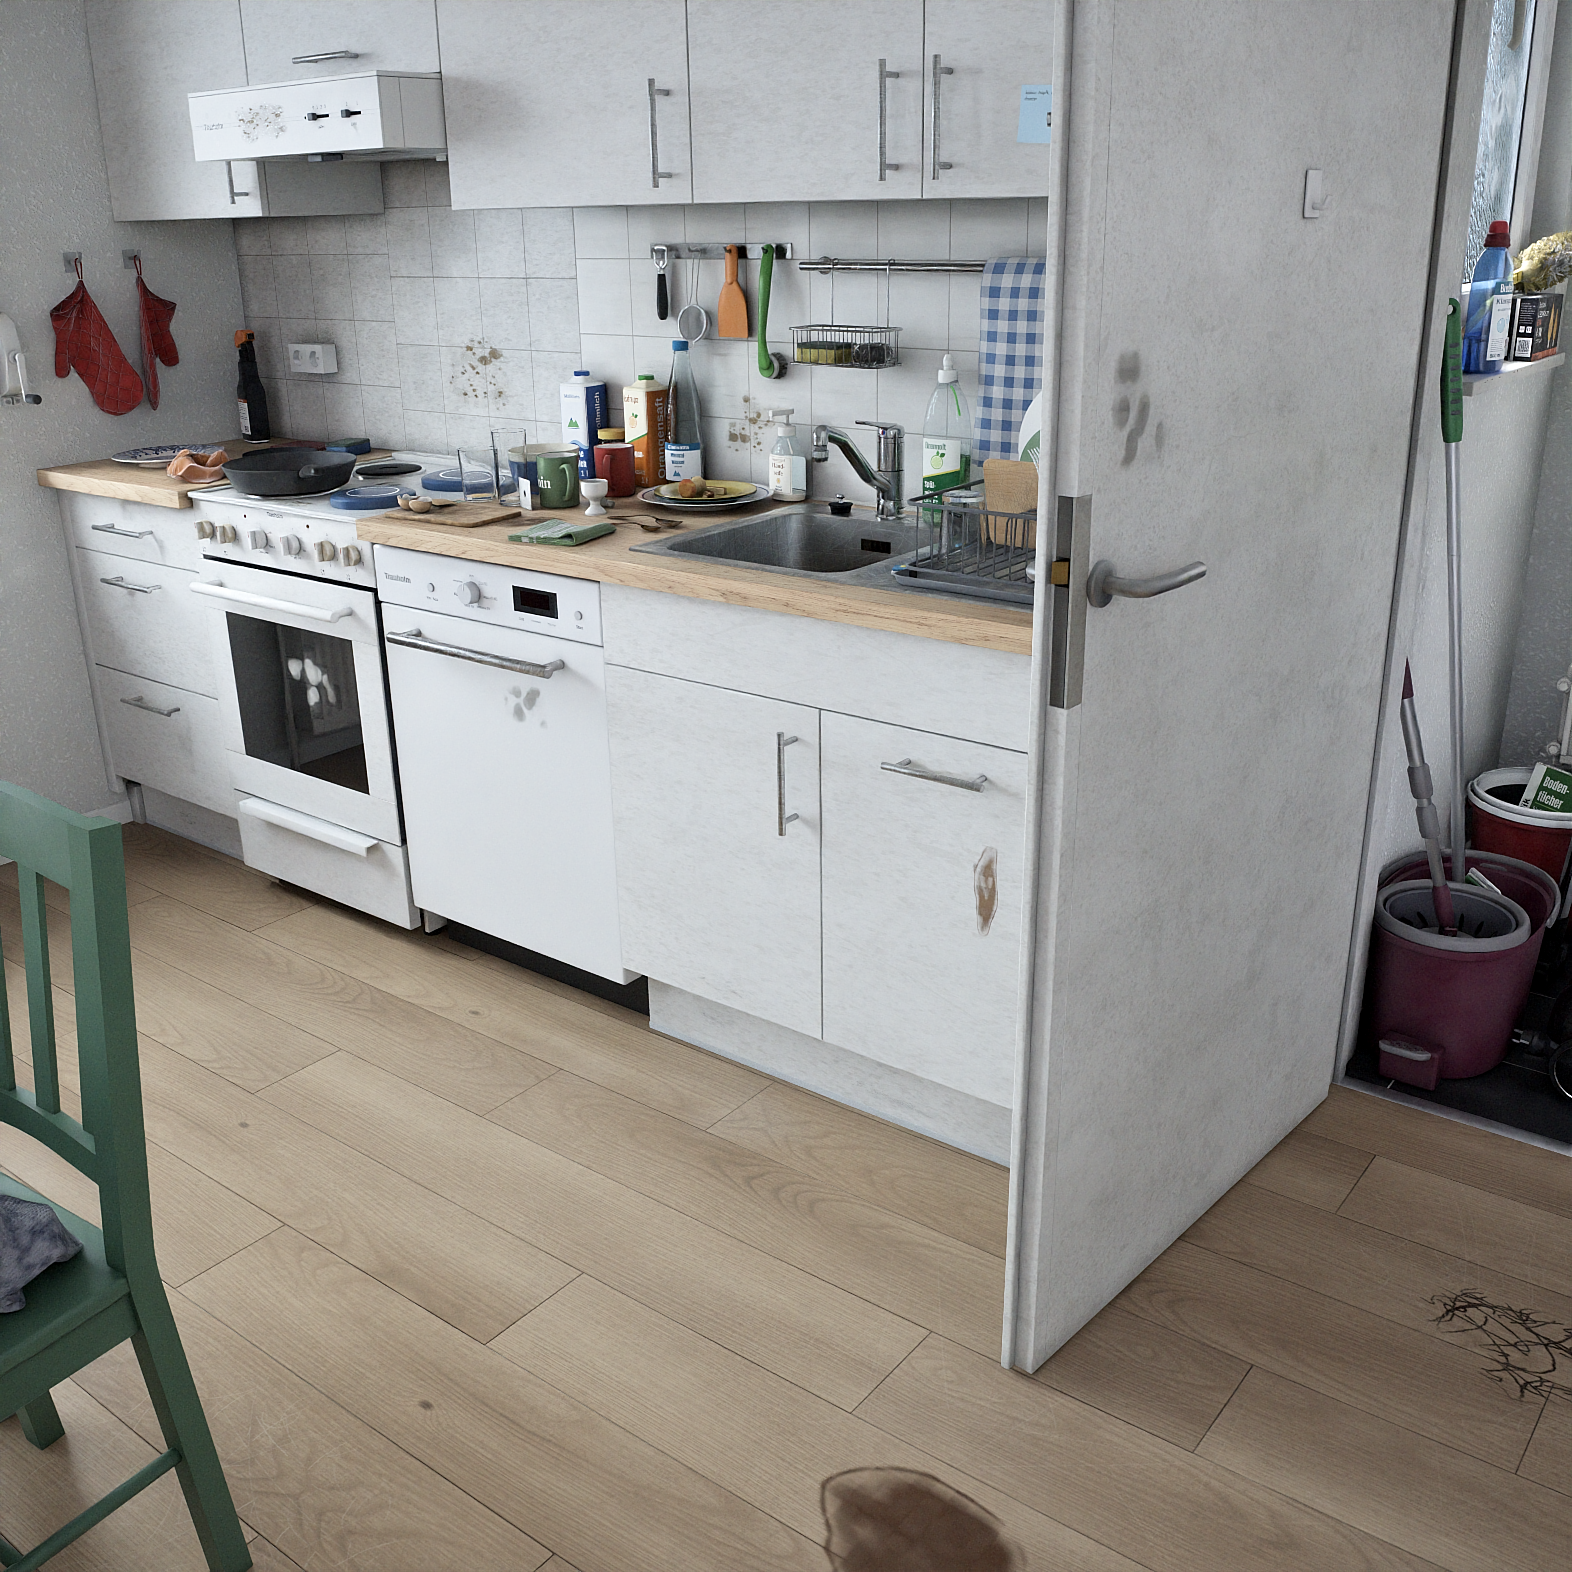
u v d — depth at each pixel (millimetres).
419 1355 2072
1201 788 1979
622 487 3020
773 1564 1739
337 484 3195
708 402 3062
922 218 2655
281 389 3896
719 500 2873
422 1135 2573
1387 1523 1770
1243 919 2175
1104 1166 2022
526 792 2839
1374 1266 2207
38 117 3395
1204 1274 2202
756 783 2468
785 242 2841
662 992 2855
